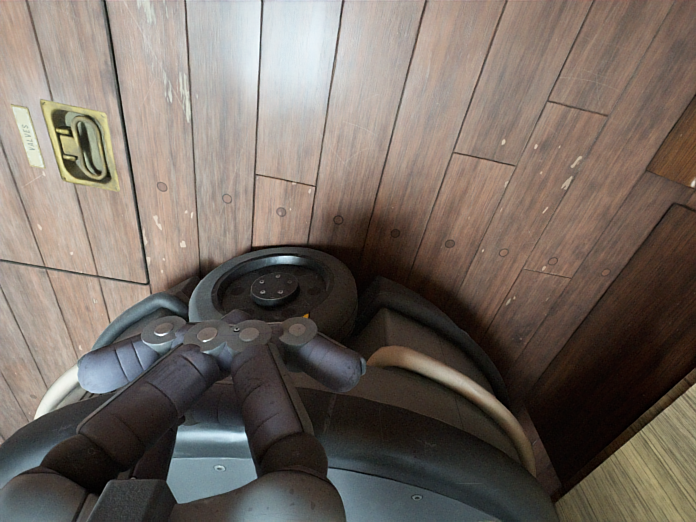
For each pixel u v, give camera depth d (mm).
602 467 340
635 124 339
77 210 404
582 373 461
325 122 345
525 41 303
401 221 402
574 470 446
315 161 366
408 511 240
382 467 210
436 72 318
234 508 92
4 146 365
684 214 366
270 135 352
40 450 217
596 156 356
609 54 307
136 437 117
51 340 526
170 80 327
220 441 201
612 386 413
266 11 296
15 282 466
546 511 261
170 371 134
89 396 263
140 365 146
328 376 143
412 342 319
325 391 224
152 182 383
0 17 303
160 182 383
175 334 153
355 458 207
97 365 138
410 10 293
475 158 360
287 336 155
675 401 285
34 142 361
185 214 404
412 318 352
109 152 366
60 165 375
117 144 361
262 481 96
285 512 90
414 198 386
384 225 406
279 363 142
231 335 152
